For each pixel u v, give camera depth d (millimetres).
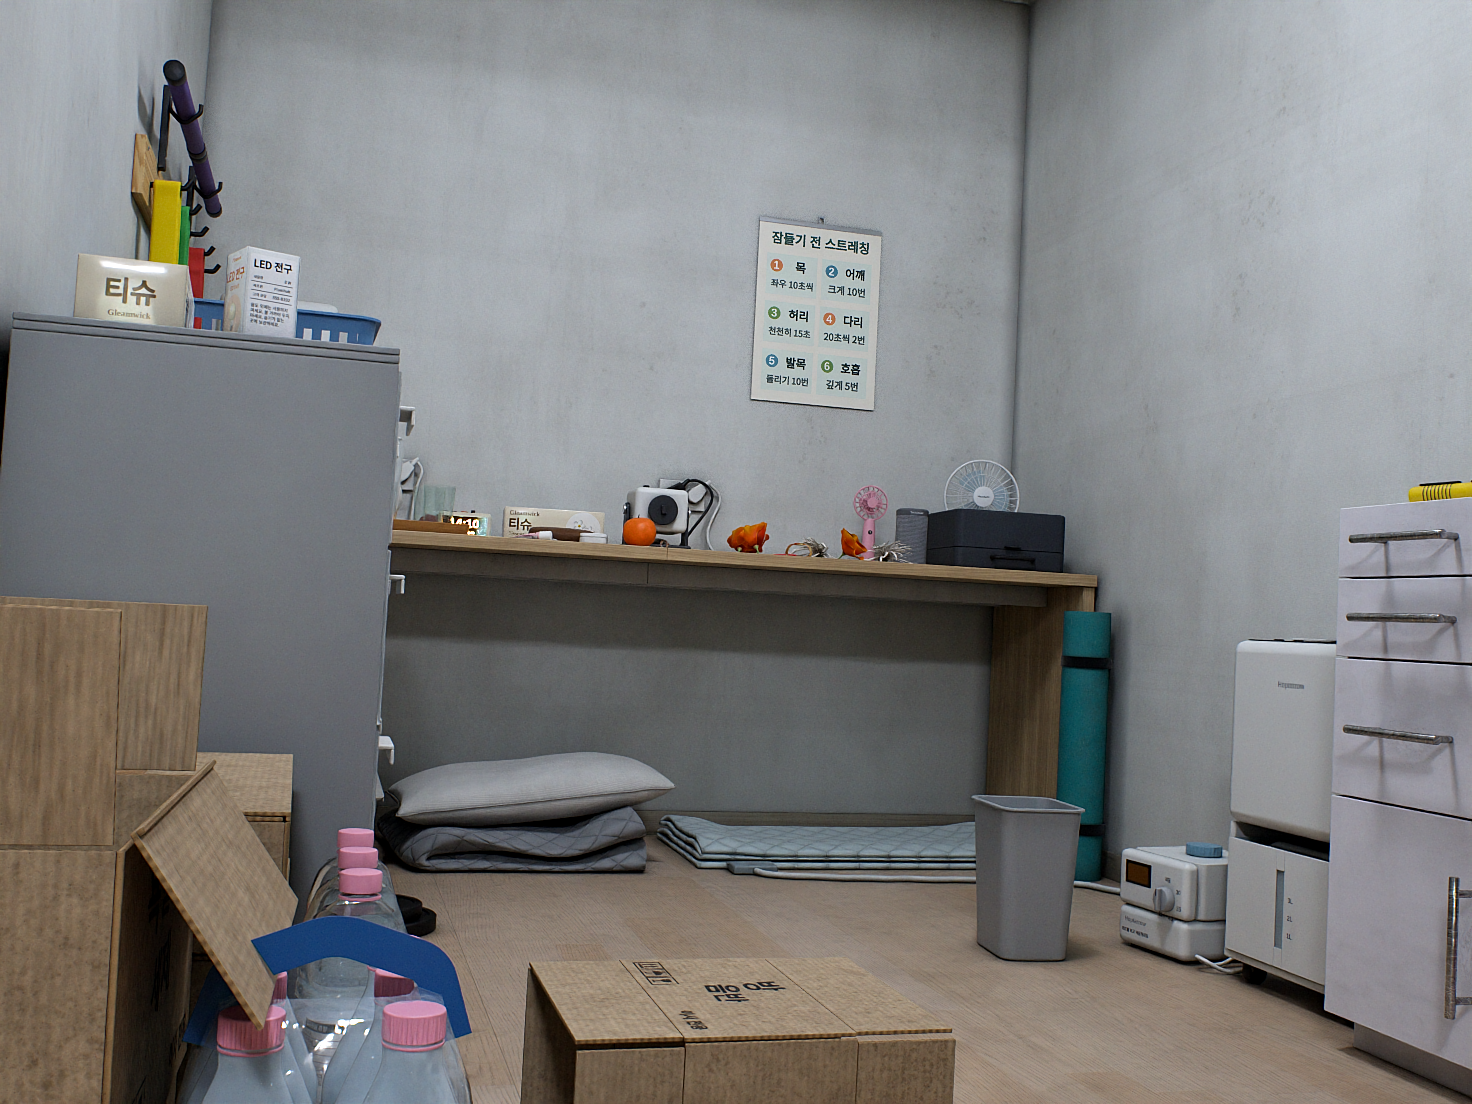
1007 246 4004
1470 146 2408
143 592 1534
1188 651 3110
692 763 3713
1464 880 1778
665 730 3697
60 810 734
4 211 1531
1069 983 2313
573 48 3694
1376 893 1925
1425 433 2469
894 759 3862
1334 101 2755
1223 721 2973
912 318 3920
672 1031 1207
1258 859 2324
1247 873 2349
